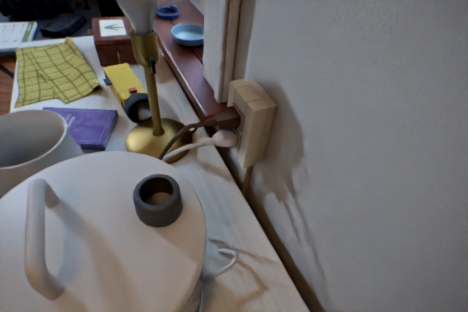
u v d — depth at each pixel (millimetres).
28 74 653
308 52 274
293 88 312
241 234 416
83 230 165
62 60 708
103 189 188
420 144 194
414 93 188
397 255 238
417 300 231
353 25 218
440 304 212
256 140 379
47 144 364
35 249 129
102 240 163
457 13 155
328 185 299
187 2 828
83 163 208
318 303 387
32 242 131
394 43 192
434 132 183
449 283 201
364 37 212
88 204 179
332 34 240
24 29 955
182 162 506
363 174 249
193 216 186
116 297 145
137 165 211
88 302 141
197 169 498
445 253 198
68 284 145
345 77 239
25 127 330
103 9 2848
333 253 323
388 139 216
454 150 174
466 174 172
